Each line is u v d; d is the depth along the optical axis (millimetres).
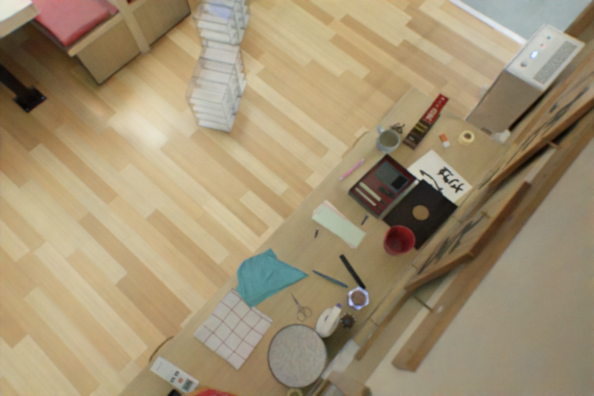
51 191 2566
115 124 2729
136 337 2263
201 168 2615
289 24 3011
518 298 461
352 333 1422
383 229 1552
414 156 1658
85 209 2523
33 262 2413
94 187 2573
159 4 2774
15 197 2553
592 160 622
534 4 3045
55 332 2278
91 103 2785
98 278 2377
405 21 3011
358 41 2954
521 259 553
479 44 2933
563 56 2156
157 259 2412
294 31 2989
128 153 2654
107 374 2201
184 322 2287
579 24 2543
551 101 1752
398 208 1562
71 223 2493
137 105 2779
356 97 2793
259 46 2945
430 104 1742
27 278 2381
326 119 2736
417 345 618
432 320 650
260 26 3007
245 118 2742
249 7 3067
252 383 1371
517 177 1089
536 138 1034
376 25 3001
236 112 2755
